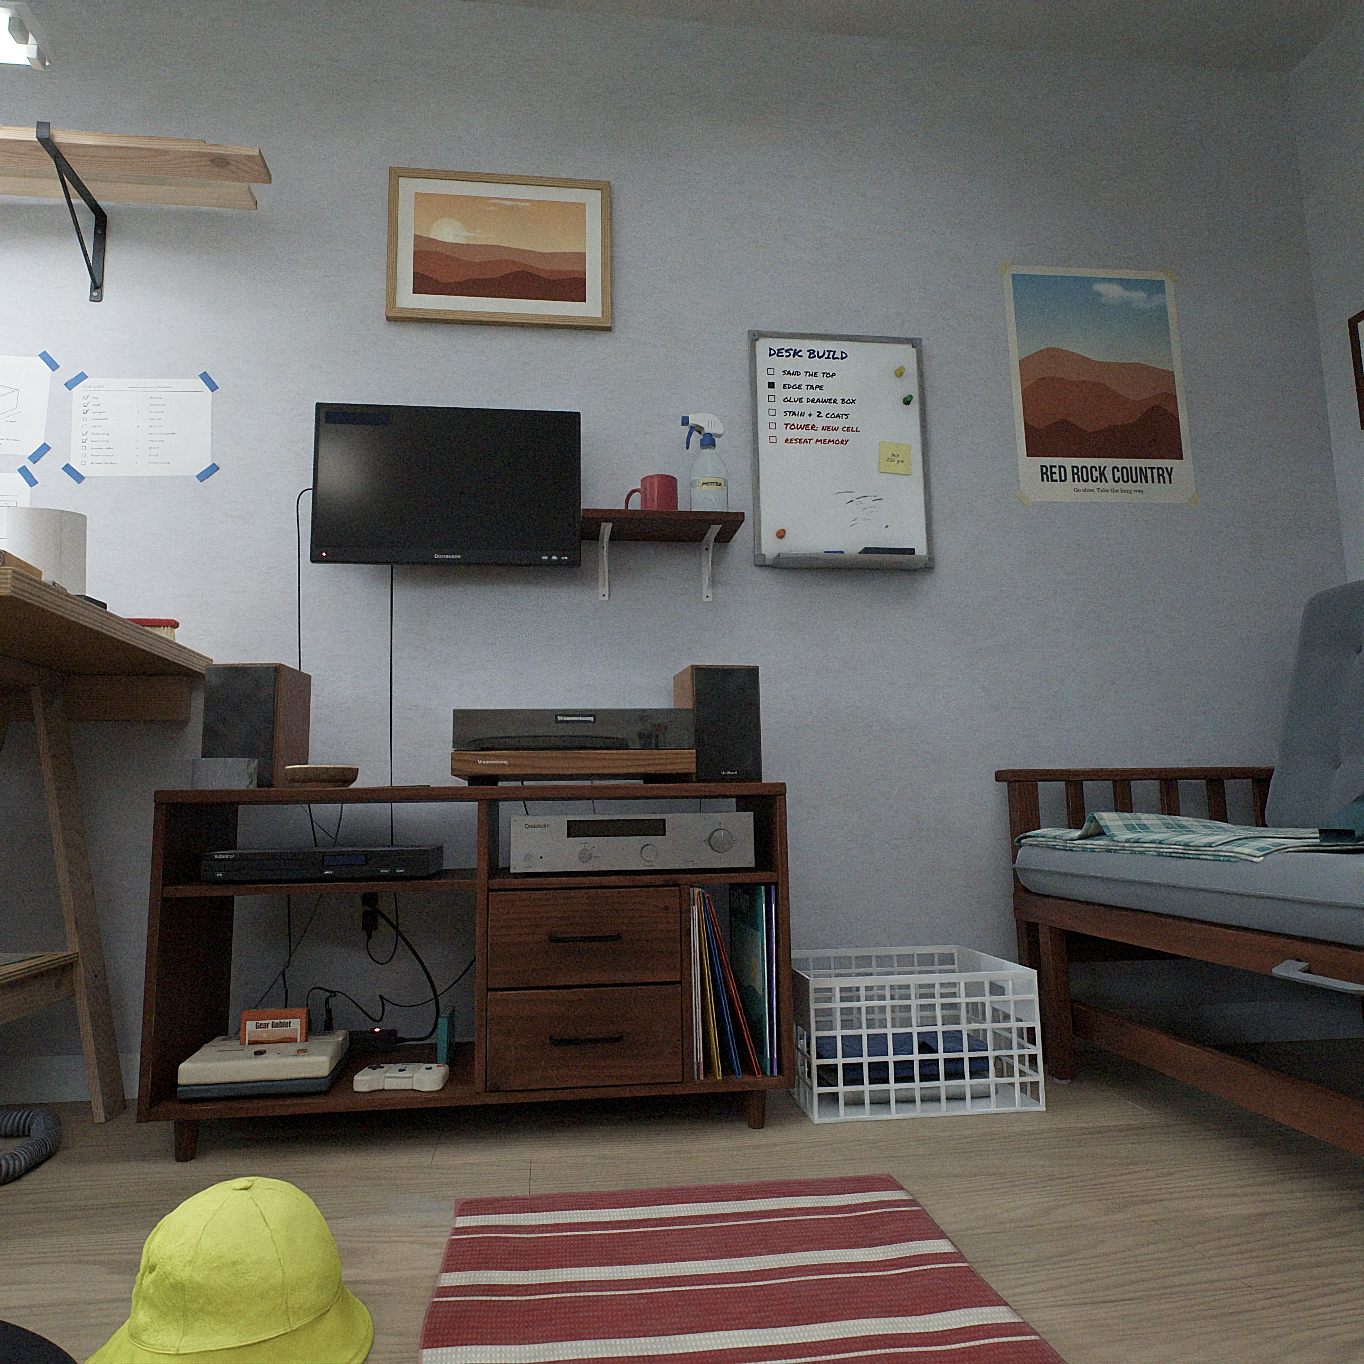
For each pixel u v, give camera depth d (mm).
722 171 2277
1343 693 1955
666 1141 1552
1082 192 2392
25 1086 1819
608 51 2284
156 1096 1497
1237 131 2474
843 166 2319
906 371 2255
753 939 1717
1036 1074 1702
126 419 2024
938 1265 1096
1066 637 2222
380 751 1996
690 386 2193
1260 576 2305
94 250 2063
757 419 2192
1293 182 2474
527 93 2243
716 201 2265
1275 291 2422
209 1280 884
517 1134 1598
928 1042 1804
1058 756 2179
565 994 1562
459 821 1997
